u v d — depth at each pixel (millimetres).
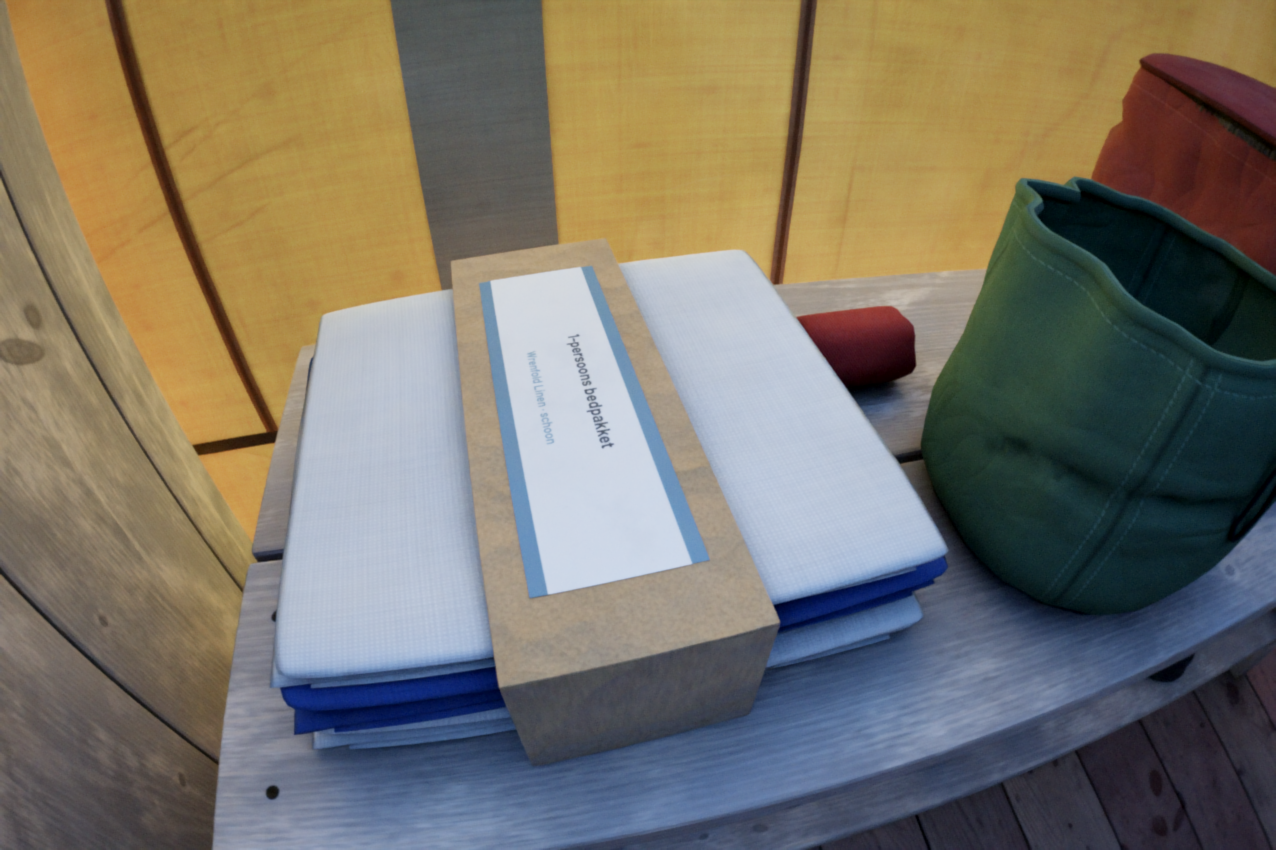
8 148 322
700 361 391
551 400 349
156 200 494
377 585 277
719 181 609
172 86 435
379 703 259
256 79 455
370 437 347
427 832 278
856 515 306
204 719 515
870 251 696
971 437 354
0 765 255
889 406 486
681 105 552
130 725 404
